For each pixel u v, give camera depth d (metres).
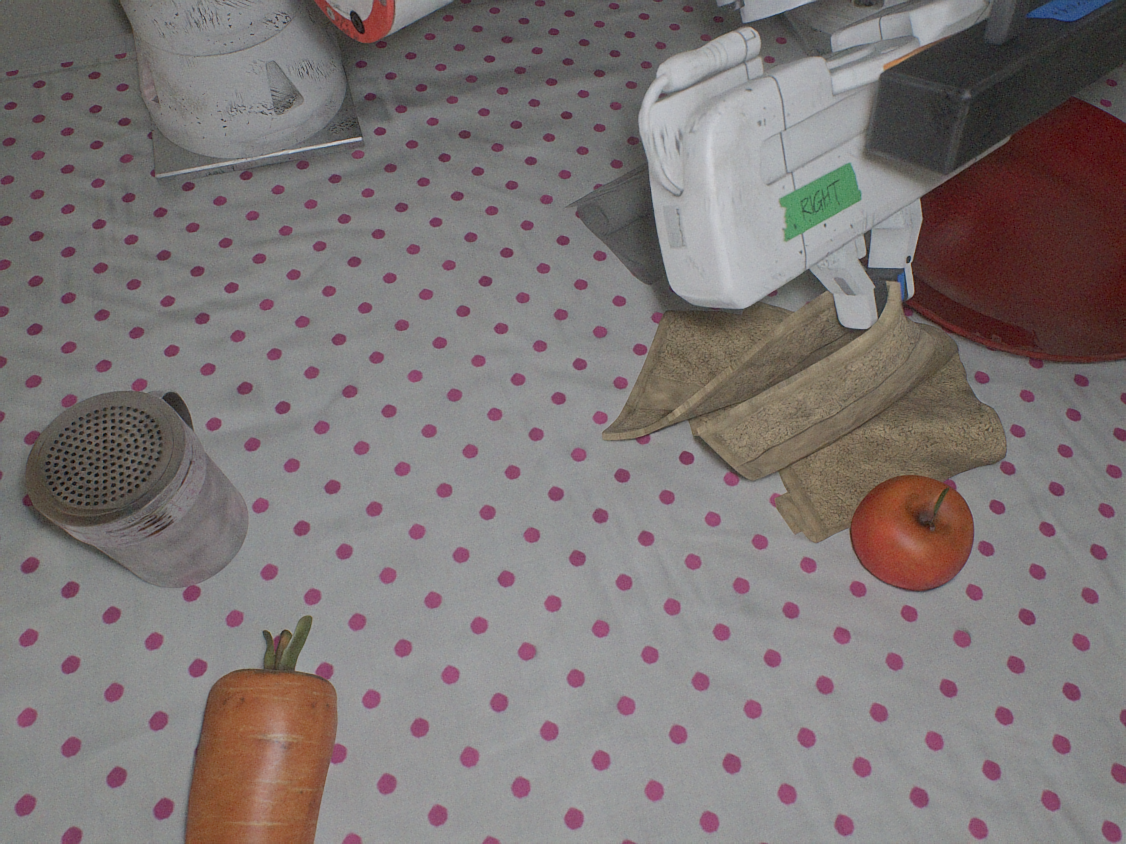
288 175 0.575
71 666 0.402
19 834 0.364
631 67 0.646
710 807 0.378
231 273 0.529
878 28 0.327
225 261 0.534
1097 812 0.382
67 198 0.558
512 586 0.429
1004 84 0.230
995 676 0.412
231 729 0.334
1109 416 0.493
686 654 0.413
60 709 0.391
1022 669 0.415
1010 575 0.440
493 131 0.604
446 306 0.521
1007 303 0.522
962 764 0.391
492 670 0.407
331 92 0.580
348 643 0.411
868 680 0.409
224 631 0.412
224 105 0.538
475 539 0.441
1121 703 0.407
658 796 0.380
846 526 0.443
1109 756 0.394
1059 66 0.248
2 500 0.445
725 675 0.409
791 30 0.670
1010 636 0.423
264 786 0.326
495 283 0.532
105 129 0.593
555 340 0.510
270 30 0.522
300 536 0.439
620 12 0.682
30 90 0.612
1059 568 0.443
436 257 0.541
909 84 0.231
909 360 0.373
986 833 0.376
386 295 0.524
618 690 0.403
